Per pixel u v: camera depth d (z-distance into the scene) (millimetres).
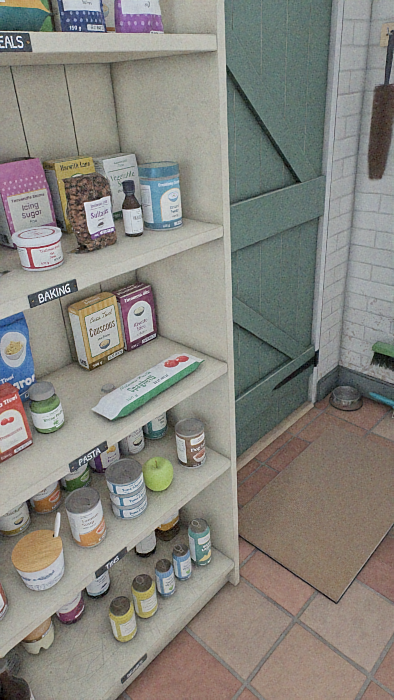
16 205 904
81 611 1356
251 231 1622
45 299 745
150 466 1192
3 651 904
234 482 1349
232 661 1357
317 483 1899
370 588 1526
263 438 2148
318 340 2220
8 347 986
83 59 850
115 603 1279
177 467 1285
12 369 1000
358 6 1681
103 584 1395
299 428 2225
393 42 1688
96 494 1073
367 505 1790
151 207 966
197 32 865
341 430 2169
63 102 995
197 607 1473
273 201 1661
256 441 2122
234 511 1399
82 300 1133
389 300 2132
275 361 2037
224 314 1098
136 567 1498
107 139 1094
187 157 994
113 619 1252
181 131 979
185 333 1225
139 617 1358
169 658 1374
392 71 1778
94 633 1326
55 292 754
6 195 884
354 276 2205
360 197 2043
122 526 1125
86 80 1017
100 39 690
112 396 1007
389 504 1788
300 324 2099
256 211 1610
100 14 773
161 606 1382
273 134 1559
